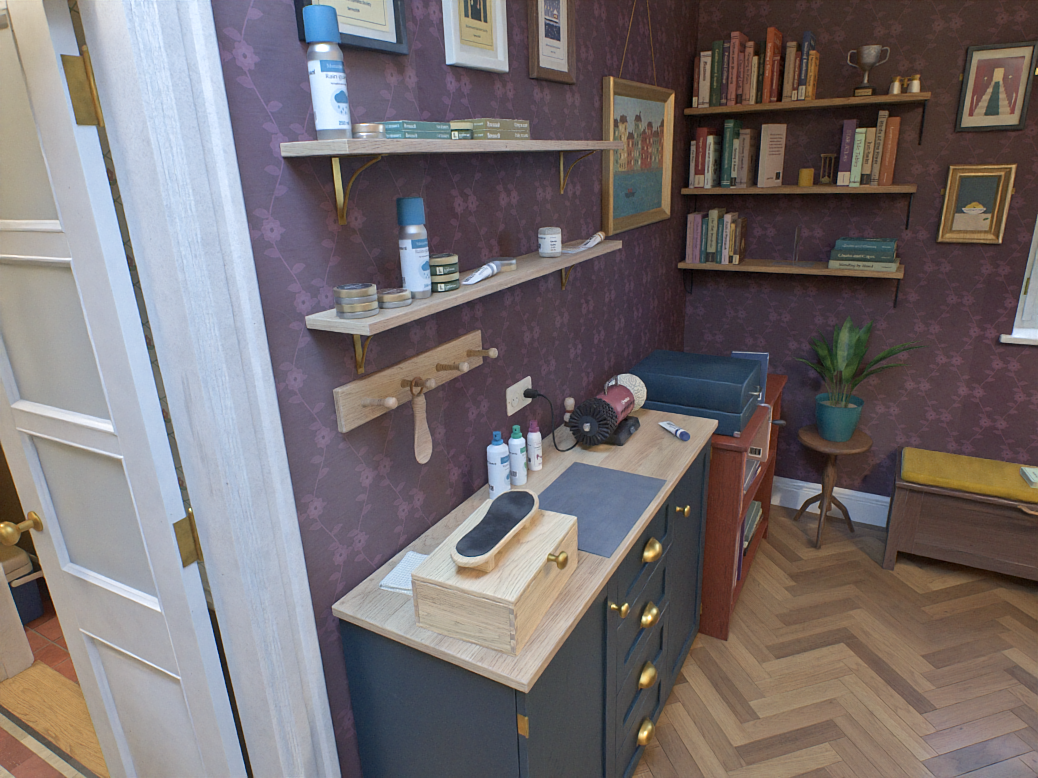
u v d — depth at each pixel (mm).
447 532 1547
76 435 1192
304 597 1228
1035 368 2674
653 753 2004
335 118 1031
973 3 2426
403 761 1372
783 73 2794
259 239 1070
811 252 2953
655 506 1630
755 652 2391
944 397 2868
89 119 944
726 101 2763
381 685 1327
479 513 1390
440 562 1225
